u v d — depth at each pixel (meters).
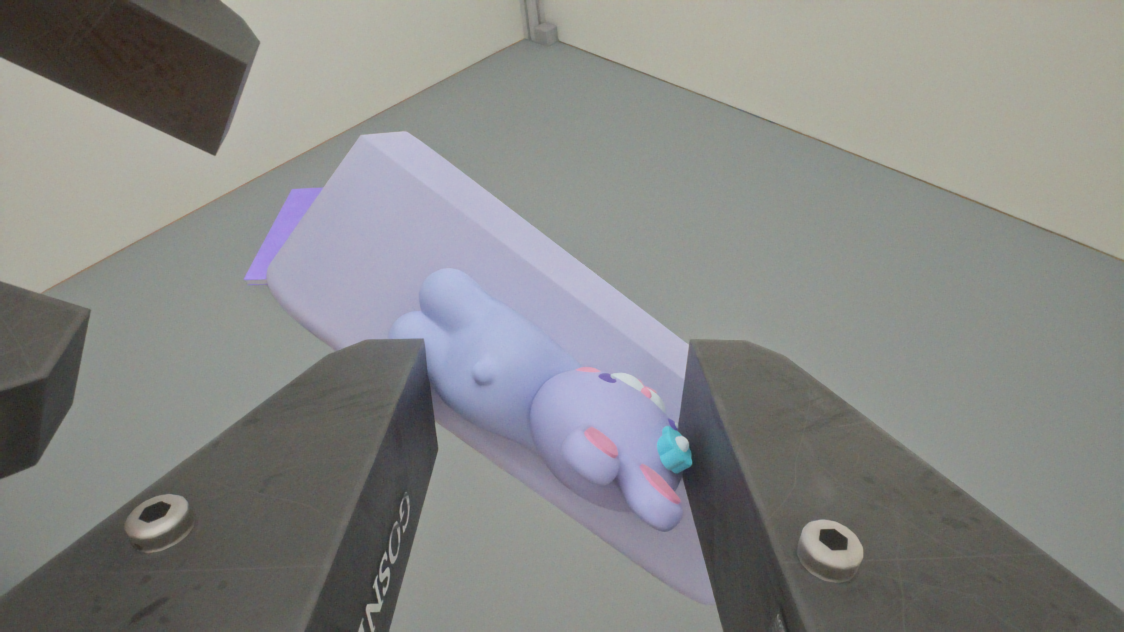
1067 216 0.597
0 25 0.100
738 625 0.071
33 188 0.628
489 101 0.882
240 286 0.663
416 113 0.877
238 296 0.653
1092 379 0.500
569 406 0.089
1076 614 0.053
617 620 0.410
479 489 0.482
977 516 0.064
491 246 0.112
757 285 0.601
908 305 0.569
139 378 0.588
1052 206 0.602
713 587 0.083
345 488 0.067
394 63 0.861
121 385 0.584
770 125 0.783
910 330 0.550
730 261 0.626
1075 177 0.571
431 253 0.111
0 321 0.061
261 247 0.690
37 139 0.608
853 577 0.057
